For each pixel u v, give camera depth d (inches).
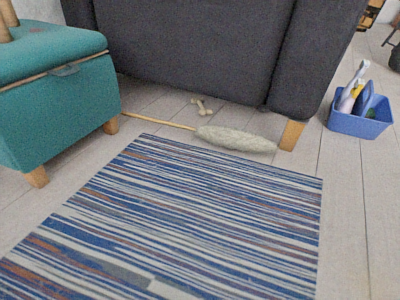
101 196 27.23
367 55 78.55
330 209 27.90
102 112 31.38
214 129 34.21
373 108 45.45
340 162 34.65
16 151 22.82
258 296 20.03
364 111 36.97
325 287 21.08
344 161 34.88
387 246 24.54
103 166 31.28
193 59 31.82
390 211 28.14
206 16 27.57
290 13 25.08
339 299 20.37
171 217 25.63
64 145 27.60
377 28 117.02
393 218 27.36
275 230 25.09
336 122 39.50
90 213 25.40
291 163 33.86
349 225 26.31
